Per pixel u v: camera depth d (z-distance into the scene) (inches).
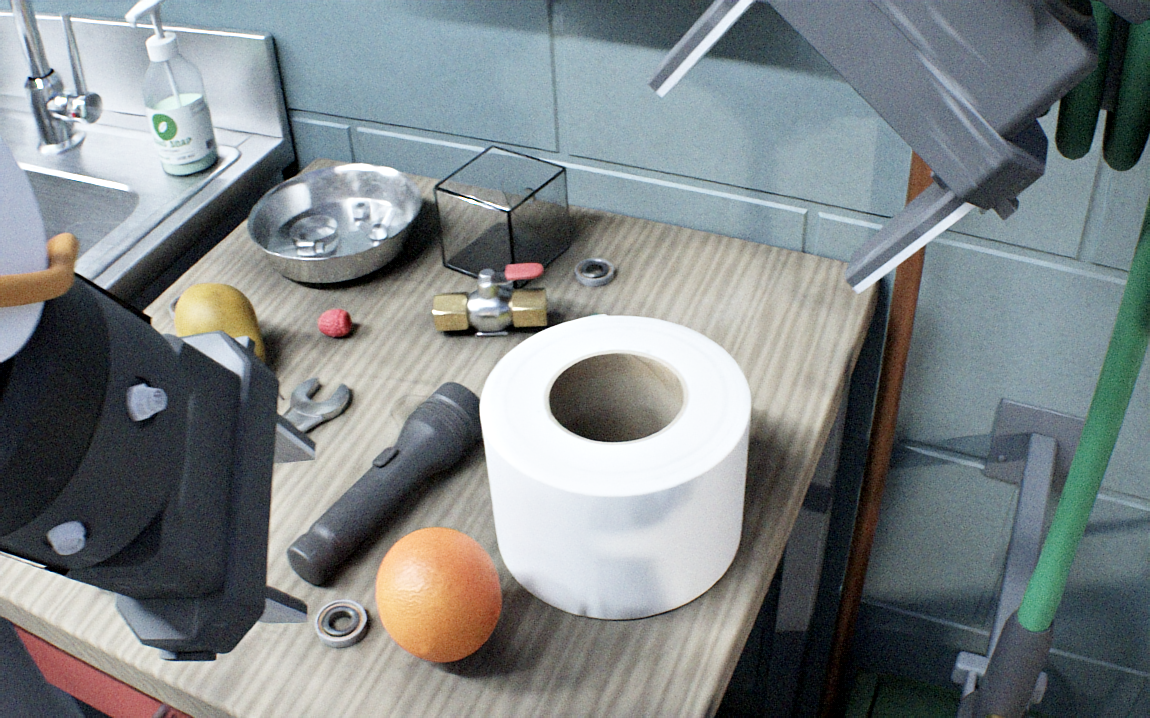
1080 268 33.20
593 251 37.45
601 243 37.79
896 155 33.66
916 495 41.40
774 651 46.88
